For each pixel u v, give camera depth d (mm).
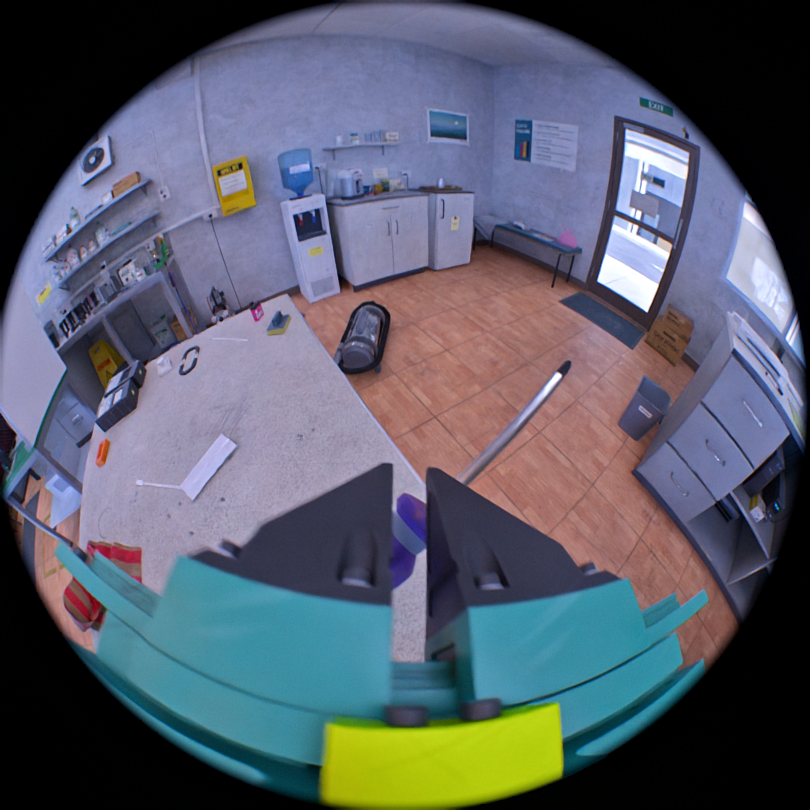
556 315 2085
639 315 2010
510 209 2718
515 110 1670
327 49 808
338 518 64
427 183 2352
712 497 603
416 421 1422
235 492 349
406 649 219
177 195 1241
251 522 320
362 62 1041
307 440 407
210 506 332
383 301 2266
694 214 921
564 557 53
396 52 1016
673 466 804
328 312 2202
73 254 779
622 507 999
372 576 50
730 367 454
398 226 2103
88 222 750
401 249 2283
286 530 55
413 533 95
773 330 587
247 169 1348
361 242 2044
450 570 56
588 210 1898
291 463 381
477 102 1724
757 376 336
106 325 1100
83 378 1196
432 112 1711
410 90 1440
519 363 1683
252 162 1425
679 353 1546
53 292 744
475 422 1398
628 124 851
